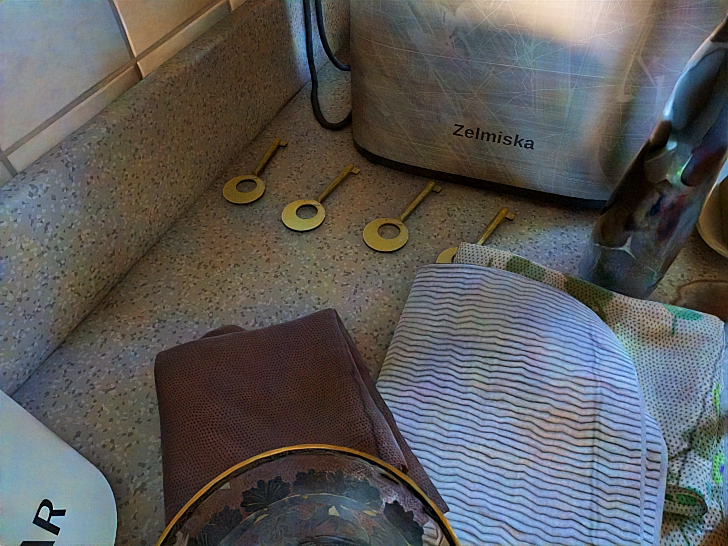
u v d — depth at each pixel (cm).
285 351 31.2
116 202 34.1
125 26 33.1
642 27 29.2
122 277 36.9
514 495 25.6
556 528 24.7
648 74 31.1
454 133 38.0
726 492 27.0
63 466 22.6
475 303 31.1
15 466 19.0
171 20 36.4
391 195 41.9
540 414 27.2
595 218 39.7
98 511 24.7
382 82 37.4
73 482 23.0
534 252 37.7
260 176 43.8
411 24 33.4
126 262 36.7
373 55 36.3
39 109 29.5
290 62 48.4
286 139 46.9
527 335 29.2
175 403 28.4
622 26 29.4
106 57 32.5
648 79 31.3
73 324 33.9
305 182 43.2
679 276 36.0
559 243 38.2
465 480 26.1
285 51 47.1
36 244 29.6
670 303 34.6
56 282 31.7
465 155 39.2
